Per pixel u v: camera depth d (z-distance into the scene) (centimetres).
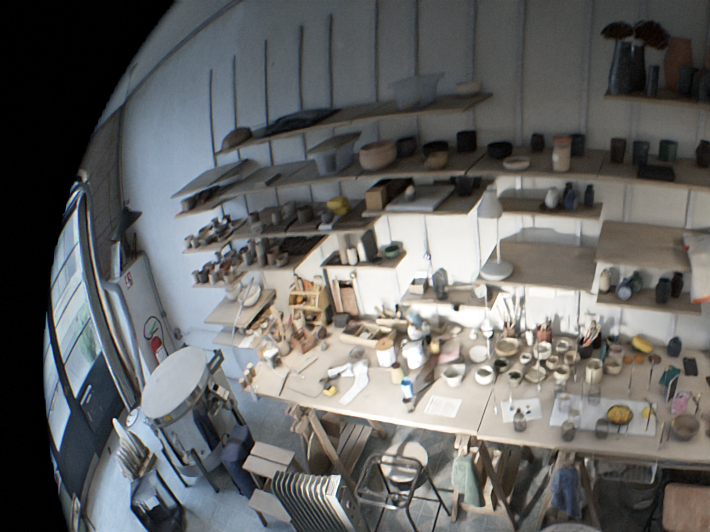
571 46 192.6
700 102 168.5
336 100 209.3
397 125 221.2
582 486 285.6
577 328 295.2
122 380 289.1
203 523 246.8
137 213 163.0
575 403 257.9
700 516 236.3
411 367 266.8
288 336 281.2
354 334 284.5
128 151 198.0
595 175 192.8
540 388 265.1
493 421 244.8
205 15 126.3
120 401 300.1
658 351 294.7
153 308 308.1
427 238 264.7
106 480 229.2
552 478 248.8
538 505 305.7
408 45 191.3
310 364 266.9
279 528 263.2
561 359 284.3
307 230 217.2
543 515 275.6
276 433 326.1
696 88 173.1
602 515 302.9
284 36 175.9
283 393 246.3
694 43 186.1
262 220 230.7
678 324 288.5
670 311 258.5
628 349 294.5
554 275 234.7
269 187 197.9
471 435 241.9
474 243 264.1
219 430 270.2
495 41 191.6
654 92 170.2
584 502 286.8
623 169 201.2
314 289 292.9
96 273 223.8
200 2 87.6
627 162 209.7
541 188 242.4
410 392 249.2
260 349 263.2
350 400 246.8
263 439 319.3
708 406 261.4
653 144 222.2
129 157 203.1
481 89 208.6
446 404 251.4
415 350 263.0
